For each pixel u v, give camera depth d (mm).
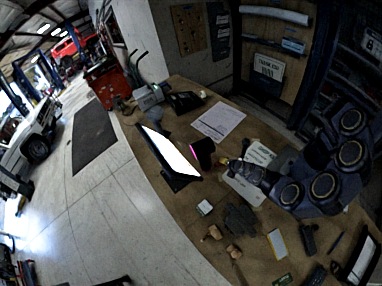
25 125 1588
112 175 1764
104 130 2407
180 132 788
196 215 509
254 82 1736
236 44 1618
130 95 3035
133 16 1124
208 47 1489
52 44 6968
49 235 1108
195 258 1041
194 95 944
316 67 942
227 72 1989
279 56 1230
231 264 363
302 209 131
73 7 3630
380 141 516
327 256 250
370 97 539
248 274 323
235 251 347
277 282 265
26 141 1893
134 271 957
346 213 325
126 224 1322
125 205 1474
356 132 94
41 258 744
